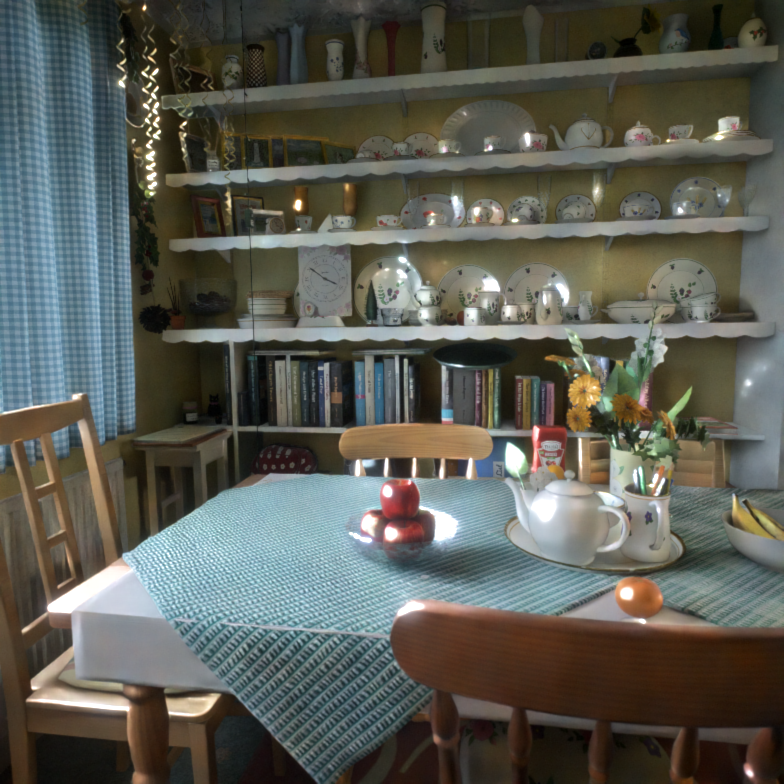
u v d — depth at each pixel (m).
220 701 1.128
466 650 0.606
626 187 2.288
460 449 1.726
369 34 2.378
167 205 2.383
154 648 0.852
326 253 2.328
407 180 2.409
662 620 0.823
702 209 2.232
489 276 2.394
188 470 2.567
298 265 2.538
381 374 2.278
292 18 2.281
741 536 0.975
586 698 0.572
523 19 2.130
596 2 2.187
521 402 2.199
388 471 1.739
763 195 2.072
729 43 2.073
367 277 2.482
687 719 0.558
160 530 2.211
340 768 0.824
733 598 0.881
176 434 2.171
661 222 2.080
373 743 0.803
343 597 0.899
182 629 0.835
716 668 0.551
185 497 2.395
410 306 2.421
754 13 2.006
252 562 1.037
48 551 1.276
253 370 2.348
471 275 2.419
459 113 2.340
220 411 2.569
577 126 2.126
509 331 2.122
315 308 2.350
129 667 0.862
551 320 2.109
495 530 1.178
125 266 1.915
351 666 0.800
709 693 0.554
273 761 1.574
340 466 2.614
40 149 1.509
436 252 2.436
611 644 0.561
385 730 0.798
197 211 2.377
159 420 2.335
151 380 2.277
